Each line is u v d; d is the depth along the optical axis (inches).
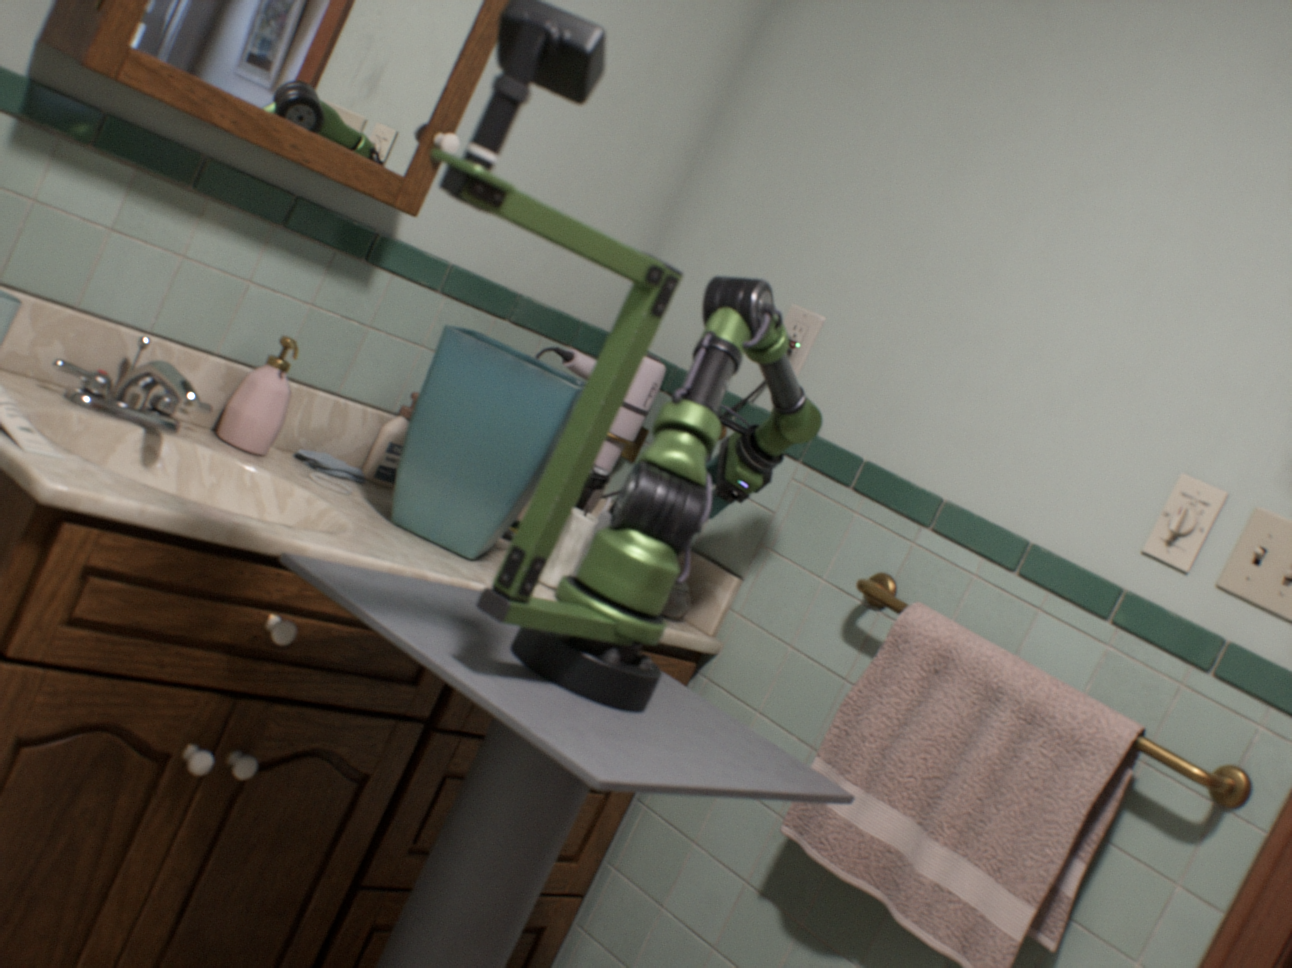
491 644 74.88
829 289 103.13
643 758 67.93
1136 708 85.39
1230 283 87.46
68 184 82.95
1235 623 83.54
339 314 96.97
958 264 97.84
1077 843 83.88
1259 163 87.88
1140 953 82.67
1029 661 89.51
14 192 81.30
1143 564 87.11
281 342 91.93
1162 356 88.90
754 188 108.50
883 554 96.42
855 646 96.27
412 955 75.33
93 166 83.46
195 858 80.50
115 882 77.85
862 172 103.49
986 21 100.25
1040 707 84.61
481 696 66.23
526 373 88.44
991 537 92.26
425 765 88.85
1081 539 89.51
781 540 100.99
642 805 103.18
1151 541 86.86
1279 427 84.28
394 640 69.32
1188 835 82.44
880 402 99.12
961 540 93.35
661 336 110.68
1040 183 95.64
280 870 84.76
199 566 74.02
